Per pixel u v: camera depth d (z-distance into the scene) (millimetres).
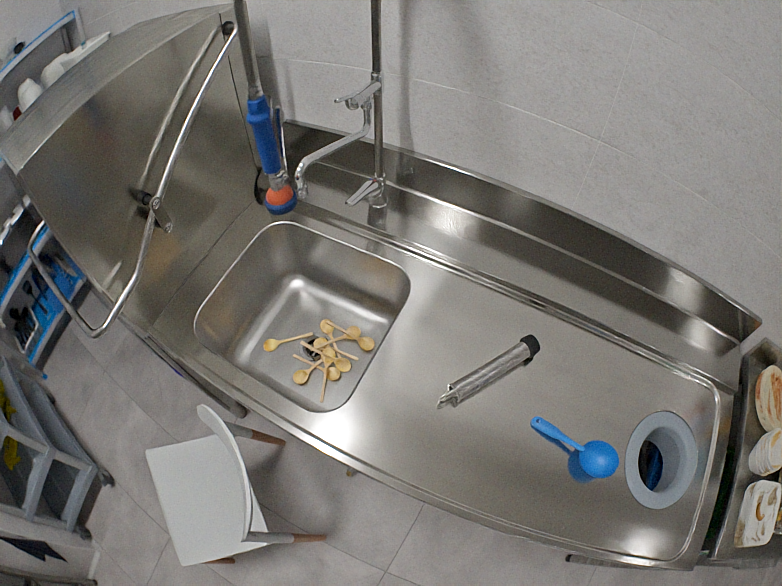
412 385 864
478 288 997
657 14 425
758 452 628
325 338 1197
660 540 626
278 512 1433
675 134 608
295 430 792
